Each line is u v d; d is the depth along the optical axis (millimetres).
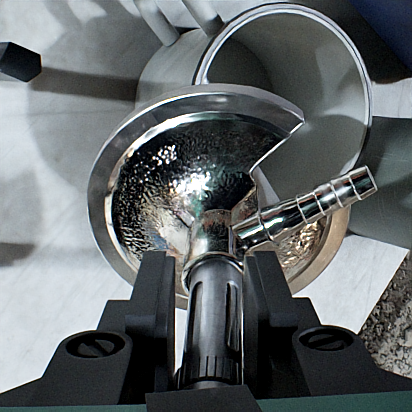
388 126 343
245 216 173
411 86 411
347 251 385
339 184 170
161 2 299
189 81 236
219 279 154
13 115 260
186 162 179
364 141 281
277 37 297
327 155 293
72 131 277
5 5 254
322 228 199
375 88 391
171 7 303
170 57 268
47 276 273
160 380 104
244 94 176
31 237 267
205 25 241
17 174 262
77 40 275
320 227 198
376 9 357
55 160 273
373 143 336
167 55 274
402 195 306
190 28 310
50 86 269
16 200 263
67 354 89
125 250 191
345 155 284
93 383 82
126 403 86
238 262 161
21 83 261
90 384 81
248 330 128
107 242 190
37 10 263
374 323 932
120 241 189
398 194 308
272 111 180
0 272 259
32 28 262
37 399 76
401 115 406
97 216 186
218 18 243
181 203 180
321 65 295
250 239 170
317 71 301
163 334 103
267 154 183
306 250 201
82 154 280
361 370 92
